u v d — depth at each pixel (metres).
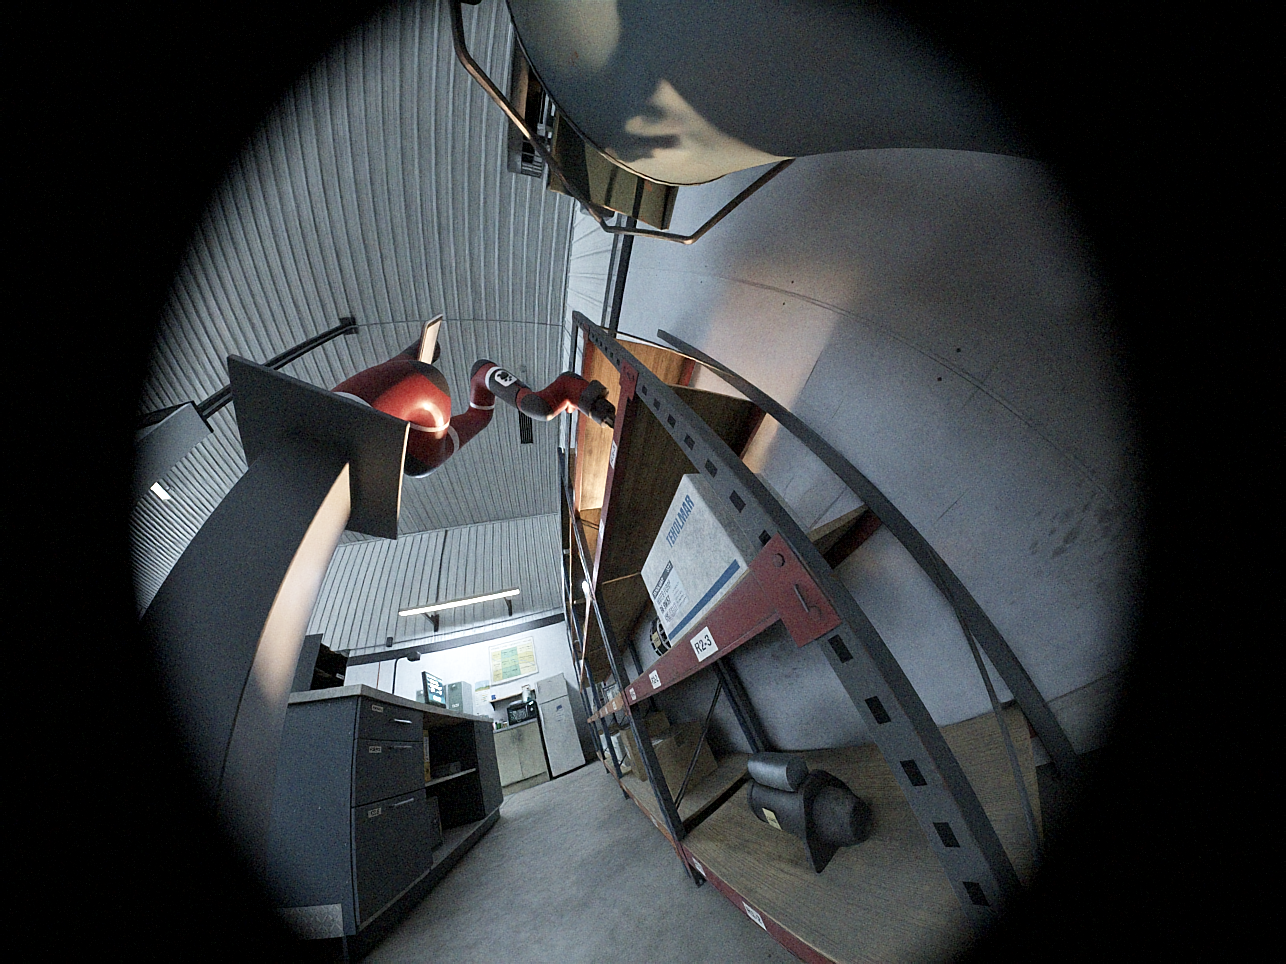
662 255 1.005
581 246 2.416
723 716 0.993
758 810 0.372
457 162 1.570
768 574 0.198
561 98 0.181
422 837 0.585
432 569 4.560
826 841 0.221
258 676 0.066
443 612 4.077
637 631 1.960
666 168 0.281
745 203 0.547
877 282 0.329
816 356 0.501
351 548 3.975
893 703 0.102
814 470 0.561
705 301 0.816
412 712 0.909
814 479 0.564
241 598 0.070
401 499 4.219
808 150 0.158
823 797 0.264
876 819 0.215
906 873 0.112
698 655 0.316
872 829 0.204
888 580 0.407
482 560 5.132
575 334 0.821
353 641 2.967
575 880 0.545
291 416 0.145
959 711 0.245
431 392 0.412
